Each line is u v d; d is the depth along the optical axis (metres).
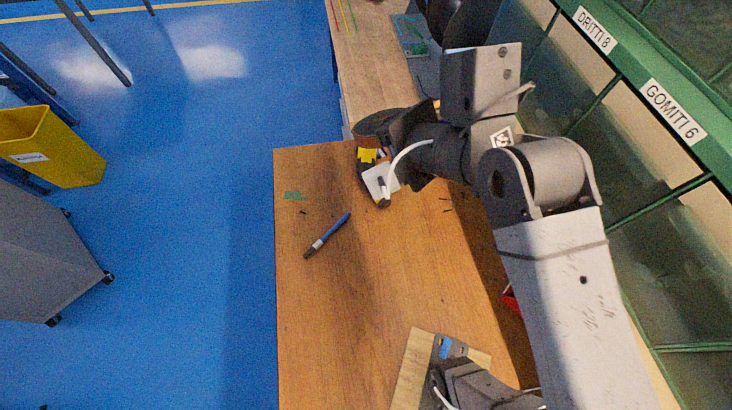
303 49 2.594
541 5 0.465
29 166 1.606
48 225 1.427
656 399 0.177
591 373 0.178
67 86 2.313
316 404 0.572
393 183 0.337
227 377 1.356
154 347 1.410
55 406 1.282
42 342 1.407
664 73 0.323
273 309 1.509
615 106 0.370
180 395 1.316
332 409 0.568
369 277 0.698
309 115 2.194
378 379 0.595
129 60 2.484
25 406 1.278
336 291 0.680
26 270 1.175
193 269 1.603
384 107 0.981
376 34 1.189
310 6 2.951
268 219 1.762
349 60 1.102
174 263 1.618
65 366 1.360
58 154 1.583
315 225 0.762
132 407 1.289
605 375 0.179
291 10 2.908
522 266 0.203
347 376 0.596
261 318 1.486
